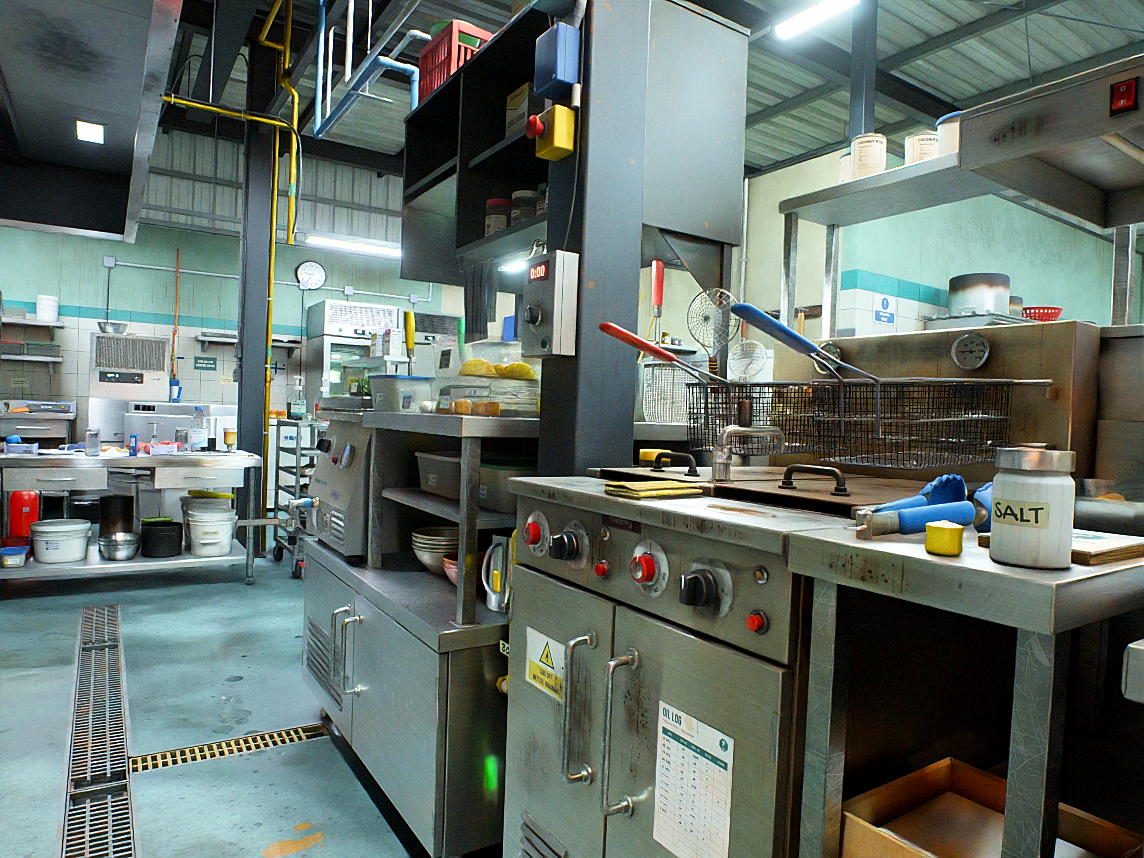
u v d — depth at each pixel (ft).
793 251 5.831
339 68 16.152
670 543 3.012
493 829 4.853
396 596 5.415
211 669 8.814
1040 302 15.722
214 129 20.500
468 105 6.740
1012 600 1.814
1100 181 3.412
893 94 16.808
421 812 4.796
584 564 3.535
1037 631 1.764
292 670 8.914
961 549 2.072
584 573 3.536
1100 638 3.537
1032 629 1.773
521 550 4.063
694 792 2.827
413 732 4.934
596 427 4.523
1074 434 3.606
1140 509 2.338
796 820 2.546
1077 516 2.508
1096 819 2.468
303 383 24.518
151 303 21.964
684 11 5.493
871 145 5.299
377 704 5.579
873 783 2.796
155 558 12.468
